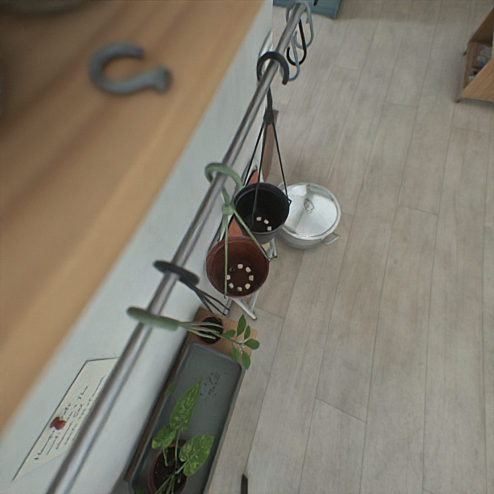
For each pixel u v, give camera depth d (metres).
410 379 1.281
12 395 0.064
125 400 0.455
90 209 0.071
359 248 1.548
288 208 0.471
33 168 0.076
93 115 0.084
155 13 0.105
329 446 1.184
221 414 0.639
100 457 0.441
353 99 2.038
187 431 0.629
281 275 1.487
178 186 0.367
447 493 1.130
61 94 0.088
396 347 1.334
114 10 0.105
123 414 0.470
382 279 1.472
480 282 1.461
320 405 1.240
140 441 0.627
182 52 0.096
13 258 0.066
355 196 1.695
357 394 1.257
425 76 2.102
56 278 0.064
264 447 1.184
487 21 1.995
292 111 2.010
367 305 1.415
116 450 0.501
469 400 1.251
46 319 0.064
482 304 1.416
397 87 2.069
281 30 2.379
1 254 0.066
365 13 2.429
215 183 0.182
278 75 2.166
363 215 1.637
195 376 0.671
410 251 1.536
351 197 1.693
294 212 1.387
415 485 1.138
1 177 0.075
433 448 1.184
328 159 1.821
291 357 1.317
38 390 0.250
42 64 0.093
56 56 0.095
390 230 1.592
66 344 0.261
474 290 1.445
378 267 1.500
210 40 0.099
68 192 0.073
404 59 2.185
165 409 0.639
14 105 0.086
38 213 0.071
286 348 1.333
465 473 1.154
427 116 1.944
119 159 0.078
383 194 1.696
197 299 0.693
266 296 1.440
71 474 0.123
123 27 0.101
